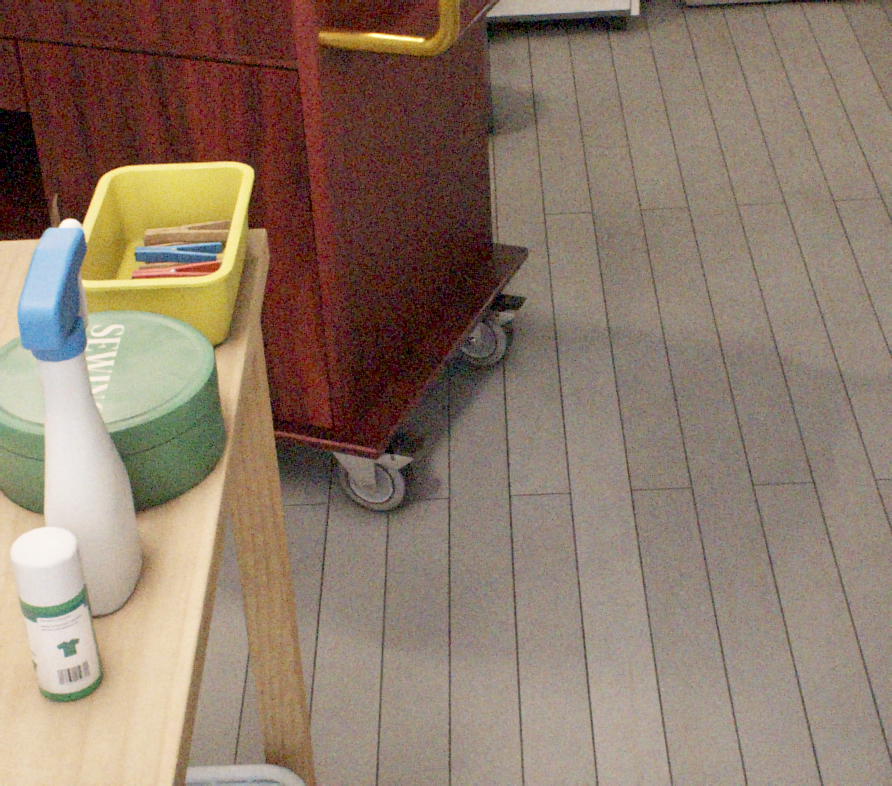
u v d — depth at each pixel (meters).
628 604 2.513
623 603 2.515
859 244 3.293
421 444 2.637
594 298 3.187
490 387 2.974
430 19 2.362
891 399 2.885
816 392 2.912
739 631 2.455
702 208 3.435
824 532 2.619
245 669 2.445
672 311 3.138
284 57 2.347
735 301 3.154
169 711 1.181
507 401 2.938
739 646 2.431
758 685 2.367
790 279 3.205
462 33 2.330
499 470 2.785
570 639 2.460
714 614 2.486
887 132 3.655
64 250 1.183
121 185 1.669
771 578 2.542
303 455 2.845
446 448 2.840
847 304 3.126
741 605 2.498
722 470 2.755
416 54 2.292
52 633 1.164
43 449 1.327
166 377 1.375
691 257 3.286
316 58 2.333
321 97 2.363
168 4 2.371
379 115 2.537
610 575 2.566
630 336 3.079
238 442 1.473
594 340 3.074
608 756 2.277
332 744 2.320
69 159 2.557
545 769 2.265
